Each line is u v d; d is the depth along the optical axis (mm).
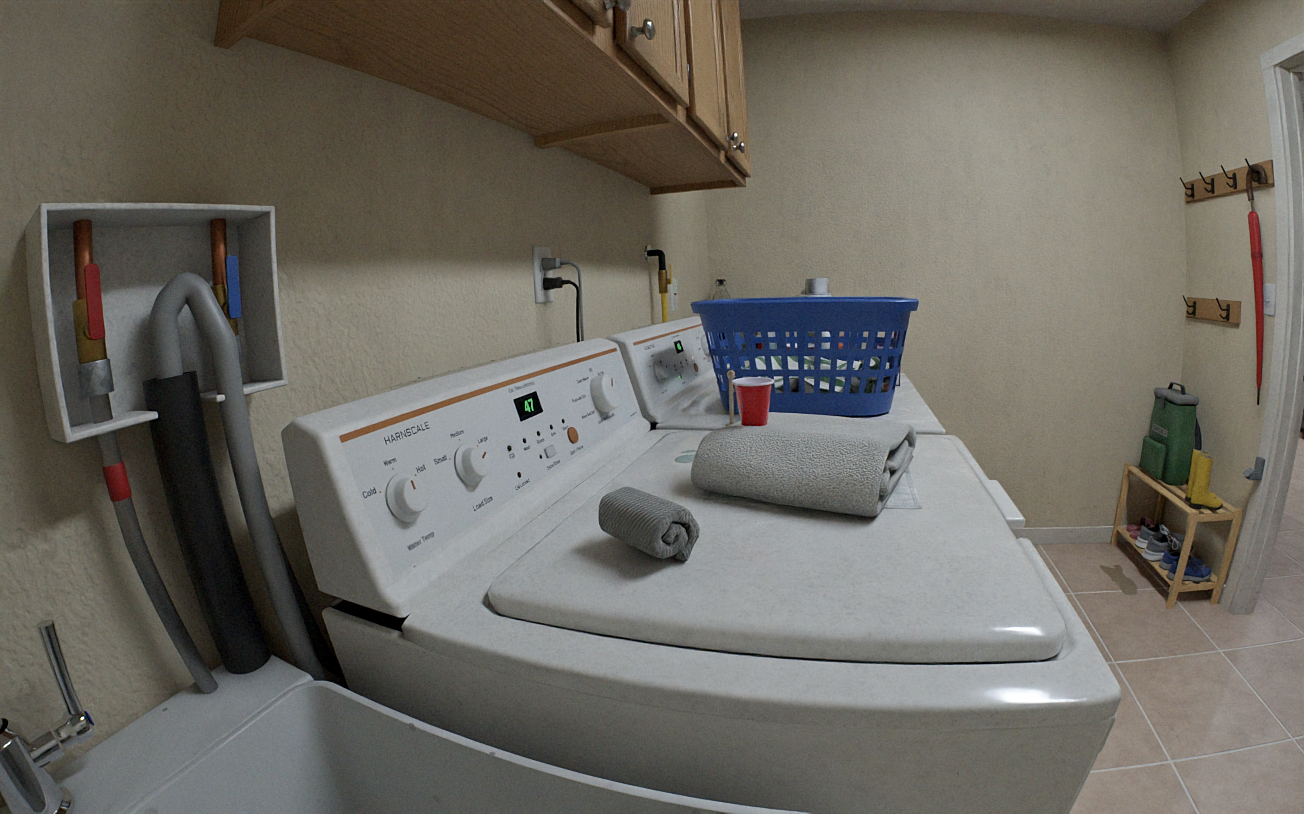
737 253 2371
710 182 1596
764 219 2305
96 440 300
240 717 329
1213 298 1587
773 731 330
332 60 505
